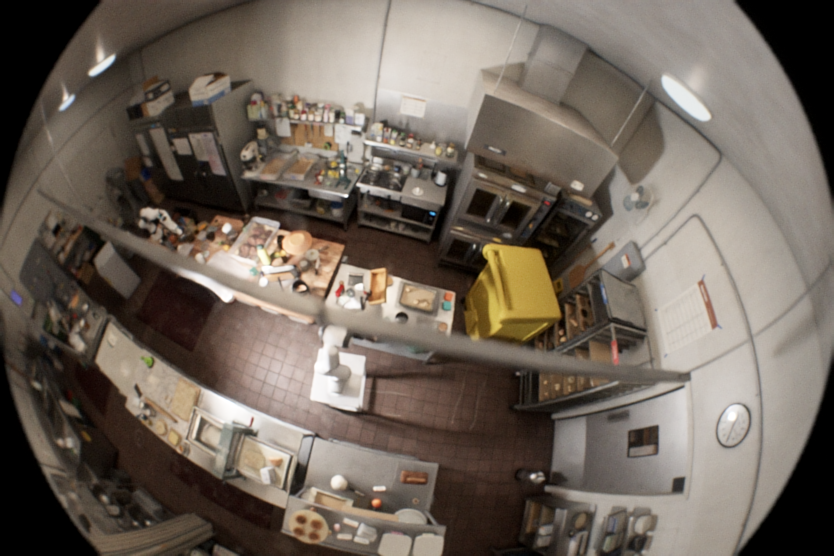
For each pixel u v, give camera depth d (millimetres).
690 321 1329
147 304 2498
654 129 1837
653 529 700
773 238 480
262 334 2825
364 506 1430
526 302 2211
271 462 1383
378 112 2920
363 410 2629
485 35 1873
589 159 1741
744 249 804
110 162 2218
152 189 3155
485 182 2446
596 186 1928
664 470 1031
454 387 2960
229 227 2400
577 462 2136
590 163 1767
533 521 1917
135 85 1846
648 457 1279
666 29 211
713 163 1065
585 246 3226
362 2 1660
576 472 2065
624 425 1753
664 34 247
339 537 951
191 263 532
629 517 993
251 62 2226
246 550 1291
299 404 2505
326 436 2384
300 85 2612
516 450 2614
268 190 3629
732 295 911
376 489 1504
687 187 1453
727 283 978
